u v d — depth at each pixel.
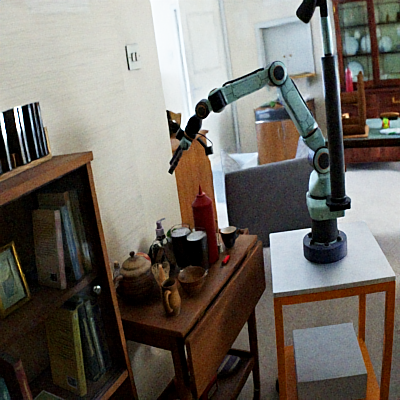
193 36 5.065
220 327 1.304
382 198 3.681
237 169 2.626
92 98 1.454
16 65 1.156
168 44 5.900
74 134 1.380
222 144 5.583
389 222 3.194
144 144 1.733
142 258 1.331
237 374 1.700
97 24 1.464
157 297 1.344
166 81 6.095
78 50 1.384
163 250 1.401
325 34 1.141
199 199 1.451
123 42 1.599
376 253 1.332
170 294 1.199
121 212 1.605
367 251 1.361
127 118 1.632
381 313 2.181
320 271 1.319
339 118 1.190
